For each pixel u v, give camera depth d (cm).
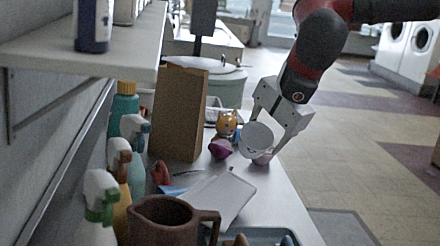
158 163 107.2
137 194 85.8
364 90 690.3
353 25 1039.0
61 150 92.1
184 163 125.2
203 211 69.6
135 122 80.6
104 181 56.5
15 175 62.8
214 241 70.9
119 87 113.6
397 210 305.7
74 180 98.9
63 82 88.1
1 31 52.5
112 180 57.1
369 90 695.8
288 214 105.4
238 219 100.0
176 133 124.1
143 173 86.1
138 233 64.4
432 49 683.8
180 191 97.6
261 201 109.8
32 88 67.3
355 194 321.0
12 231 63.8
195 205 87.6
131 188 84.7
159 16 107.6
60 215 86.9
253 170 127.3
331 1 88.8
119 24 80.3
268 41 1028.4
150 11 116.5
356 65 932.6
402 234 274.7
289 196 114.6
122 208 72.3
